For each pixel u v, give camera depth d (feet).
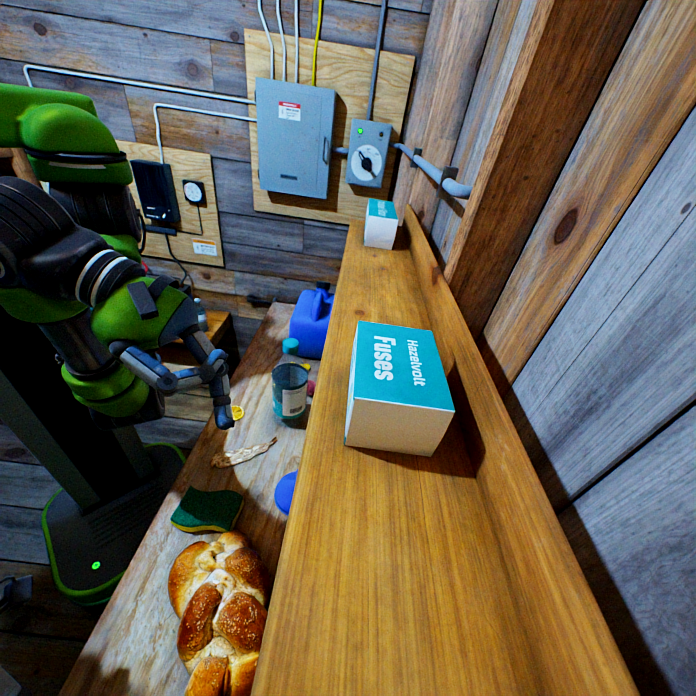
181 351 7.139
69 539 3.430
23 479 4.661
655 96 0.889
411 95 4.181
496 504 0.827
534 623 0.633
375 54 3.893
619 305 0.908
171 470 4.199
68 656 3.304
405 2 3.657
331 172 4.758
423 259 2.074
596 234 1.033
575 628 0.538
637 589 0.748
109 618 1.456
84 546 3.396
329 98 3.993
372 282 2.039
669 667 0.662
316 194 4.709
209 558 1.548
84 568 3.244
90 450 3.284
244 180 4.976
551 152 1.223
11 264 0.823
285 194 4.998
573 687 0.525
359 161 4.415
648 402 0.785
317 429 1.034
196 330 1.036
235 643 1.299
